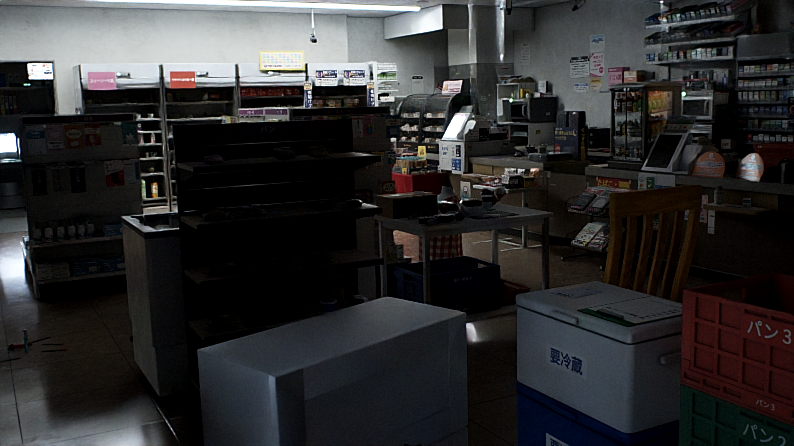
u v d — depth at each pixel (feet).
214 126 12.157
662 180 20.934
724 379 6.614
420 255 21.732
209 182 12.233
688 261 10.487
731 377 6.581
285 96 33.578
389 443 7.525
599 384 7.968
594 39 32.940
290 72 33.285
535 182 25.158
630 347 7.576
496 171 27.740
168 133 31.643
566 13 34.319
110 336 16.572
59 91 31.435
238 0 30.783
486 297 15.489
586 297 8.861
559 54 34.979
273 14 35.188
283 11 35.037
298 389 6.635
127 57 32.498
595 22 32.800
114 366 14.622
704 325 6.783
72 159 20.907
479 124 29.260
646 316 7.979
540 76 36.282
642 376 7.675
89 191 21.202
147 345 12.992
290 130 12.744
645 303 8.480
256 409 6.689
